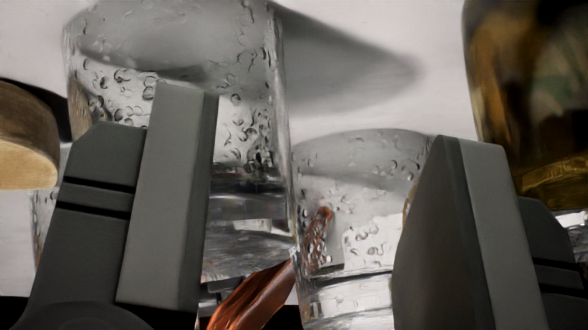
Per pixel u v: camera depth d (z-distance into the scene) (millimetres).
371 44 486
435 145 131
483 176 123
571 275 119
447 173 123
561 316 114
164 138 116
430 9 459
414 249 132
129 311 94
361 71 514
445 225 120
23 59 458
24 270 790
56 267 104
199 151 116
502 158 127
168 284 99
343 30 469
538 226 125
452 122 597
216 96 124
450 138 128
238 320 651
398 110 569
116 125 123
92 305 94
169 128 118
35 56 457
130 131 123
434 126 600
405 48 495
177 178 111
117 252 107
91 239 108
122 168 118
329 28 465
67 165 116
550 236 124
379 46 489
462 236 114
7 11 417
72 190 113
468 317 107
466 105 574
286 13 447
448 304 114
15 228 688
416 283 128
